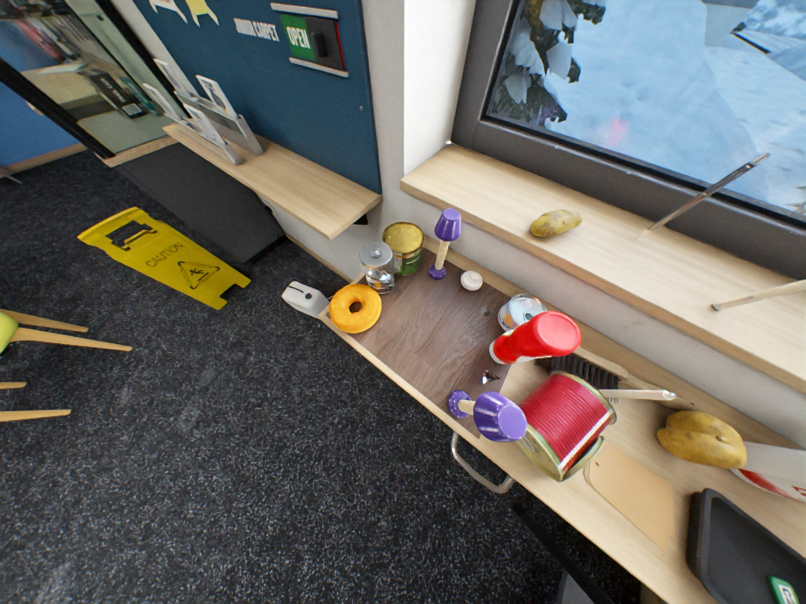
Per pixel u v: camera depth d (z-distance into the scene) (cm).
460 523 80.0
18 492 79.6
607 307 33.0
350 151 42.0
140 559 72.0
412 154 37.8
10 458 84.9
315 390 103.8
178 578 70.1
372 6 22.7
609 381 30.3
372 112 32.7
